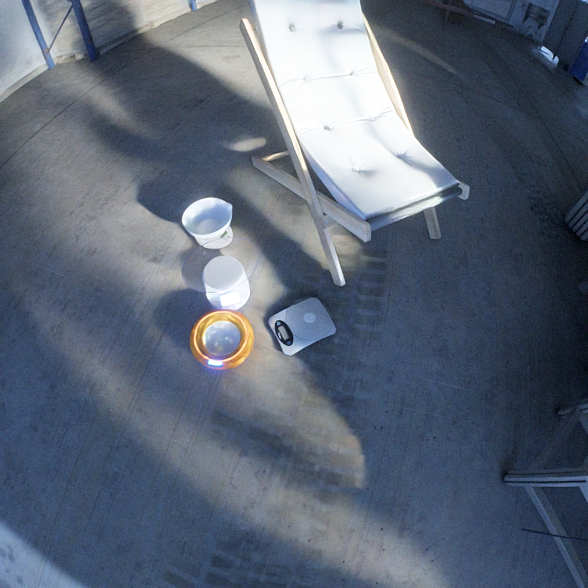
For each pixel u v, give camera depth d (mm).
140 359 1045
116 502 787
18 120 2220
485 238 1339
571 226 1311
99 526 737
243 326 1036
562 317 1109
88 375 1006
